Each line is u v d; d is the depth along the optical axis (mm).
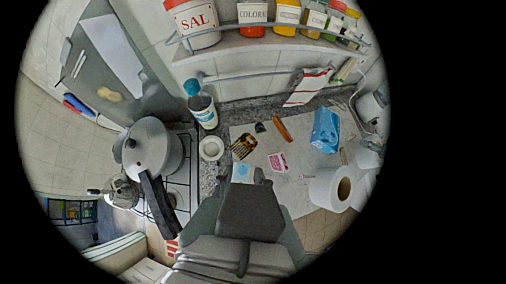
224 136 375
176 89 336
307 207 125
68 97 256
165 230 113
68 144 344
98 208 869
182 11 83
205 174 317
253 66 248
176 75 281
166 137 252
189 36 104
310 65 201
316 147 219
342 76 160
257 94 360
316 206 107
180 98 383
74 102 302
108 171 665
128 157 229
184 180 346
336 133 163
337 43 67
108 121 612
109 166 699
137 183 335
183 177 354
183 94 362
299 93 241
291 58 201
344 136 161
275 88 323
